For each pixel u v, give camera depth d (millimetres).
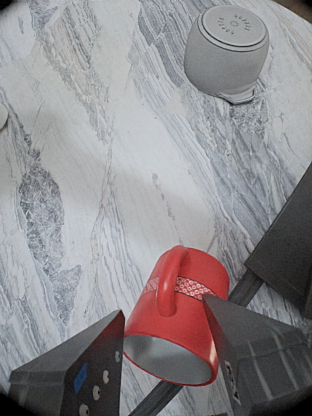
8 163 316
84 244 289
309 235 263
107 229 293
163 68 350
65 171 312
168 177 309
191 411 242
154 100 336
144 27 373
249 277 259
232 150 317
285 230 265
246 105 334
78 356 82
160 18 378
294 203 272
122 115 331
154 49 360
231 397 91
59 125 329
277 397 53
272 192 303
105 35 369
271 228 266
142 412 225
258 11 385
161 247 288
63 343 100
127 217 297
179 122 327
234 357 70
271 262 257
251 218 295
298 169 310
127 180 308
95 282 279
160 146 319
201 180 307
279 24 378
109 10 386
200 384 155
